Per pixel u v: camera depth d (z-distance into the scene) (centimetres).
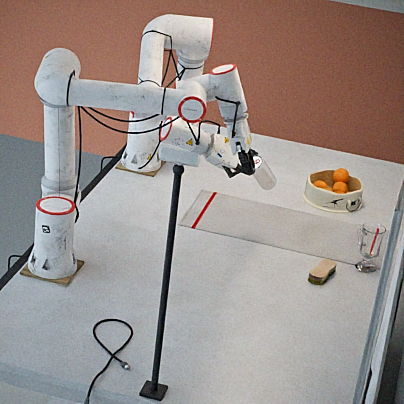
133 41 640.1
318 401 280.7
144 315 308.8
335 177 392.5
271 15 610.5
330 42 607.9
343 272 344.0
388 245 236.0
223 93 306.6
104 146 675.6
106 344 293.6
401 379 393.2
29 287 315.7
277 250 352.5
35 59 662.8
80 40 649.1
